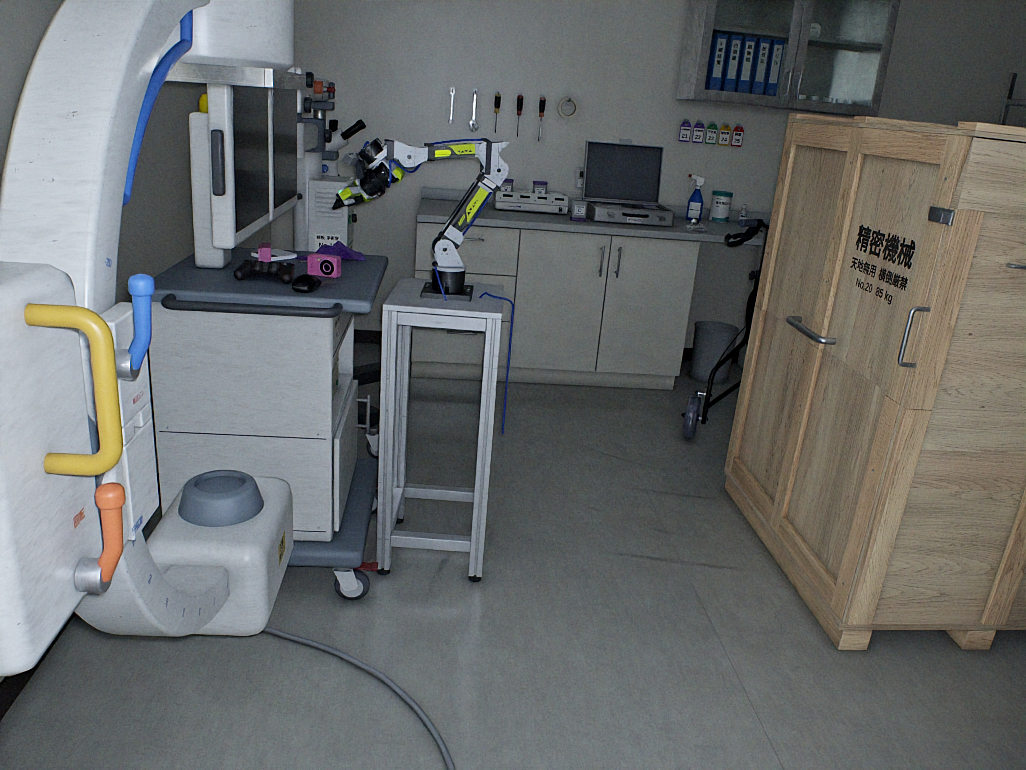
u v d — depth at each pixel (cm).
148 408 91.7
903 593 212.6
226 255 213.0
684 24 411.1
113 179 85.9
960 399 193.5
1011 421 196.7
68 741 167.2
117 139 86.3
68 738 168.0
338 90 410.6
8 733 167.5
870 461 205.8
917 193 193.1
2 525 58.9
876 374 208.3
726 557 263.1
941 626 219.3
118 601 100.9
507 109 419.8
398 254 442.2
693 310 465.5
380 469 225.8
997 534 208.3
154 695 182.8
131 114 89.7
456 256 219.8
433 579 238.1
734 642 219.9
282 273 200.4
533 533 268.6
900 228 200.0
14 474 59.8
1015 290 184.6
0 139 161.3
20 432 60.4
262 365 199.1
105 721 173.7
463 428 350.0
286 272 200.4
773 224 274.6
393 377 216.4
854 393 219.0
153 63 95.4
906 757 182.1
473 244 380.8
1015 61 428.5
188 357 197.0
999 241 180.1
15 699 176.9
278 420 204.4
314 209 298.5
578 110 418.1
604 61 414.8
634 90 420.9
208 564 145.7
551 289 391.0
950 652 221.7
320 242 302.8
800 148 259.6
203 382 199.5
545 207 407.8
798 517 248.8
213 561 145.7
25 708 174.8
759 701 197.6
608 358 405.5
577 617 225.7
